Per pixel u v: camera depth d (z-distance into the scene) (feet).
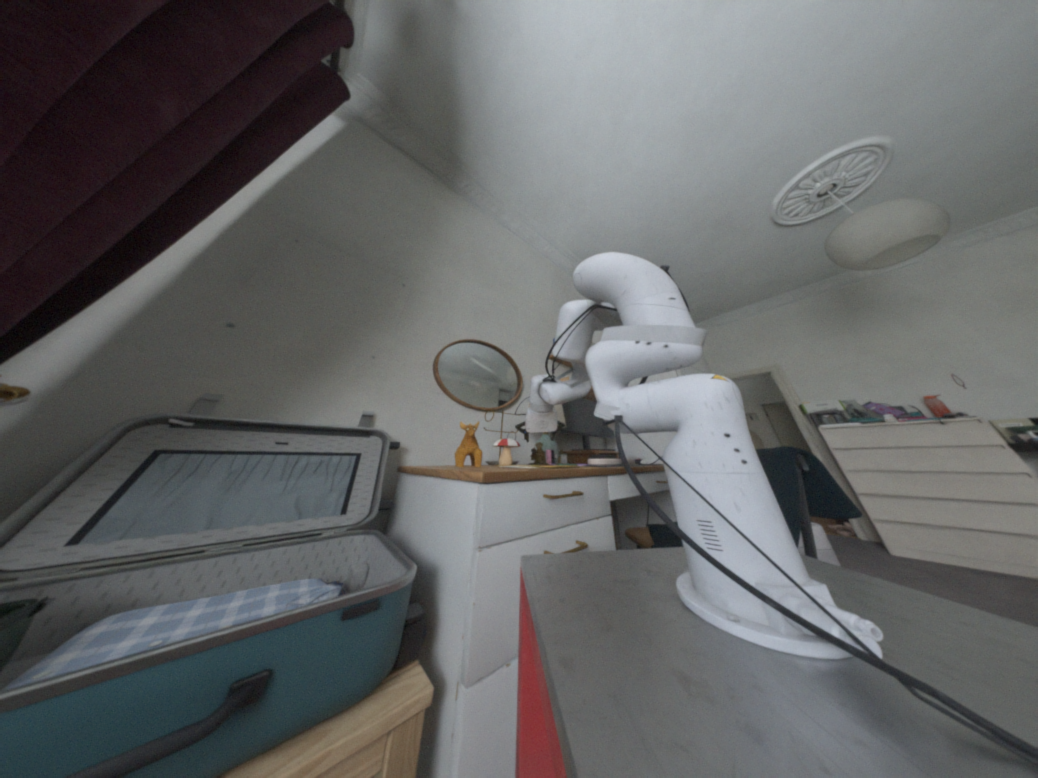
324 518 1.845
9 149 0.892
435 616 1.327
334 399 2.517
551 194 5.481
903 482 5.336
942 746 0.379
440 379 3.279
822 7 3.212
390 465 2.634
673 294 1.034
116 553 1.278
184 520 1.471
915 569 4.526
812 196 5.437
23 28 0.879
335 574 1.681
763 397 13.815
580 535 1.750
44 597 1.080
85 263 1.337
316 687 0.831
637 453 4.874
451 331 3.815
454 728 1.001
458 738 0.969
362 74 3.779
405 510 2.137
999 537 4.478
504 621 1.217
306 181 3.144
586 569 0.990
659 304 1.022
